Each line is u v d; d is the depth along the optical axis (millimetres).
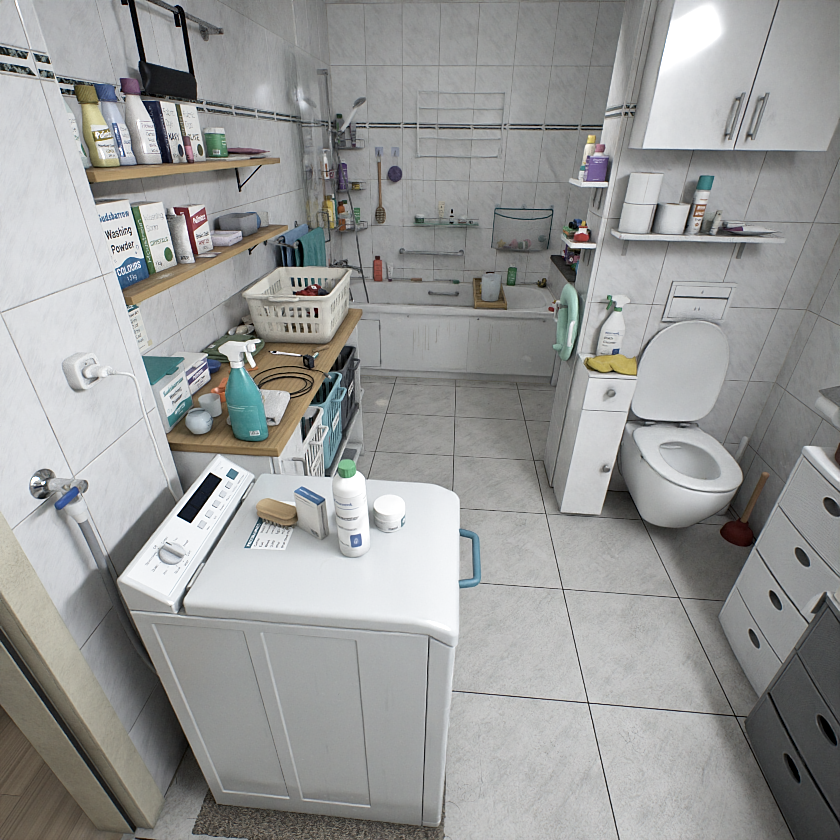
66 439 908
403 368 3604
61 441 897
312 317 1829
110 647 1060
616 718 1500
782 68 1438
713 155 1705
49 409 866
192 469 1319
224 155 1695
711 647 1717
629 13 1648
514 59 3191
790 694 1289
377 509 996
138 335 1430
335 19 3162
